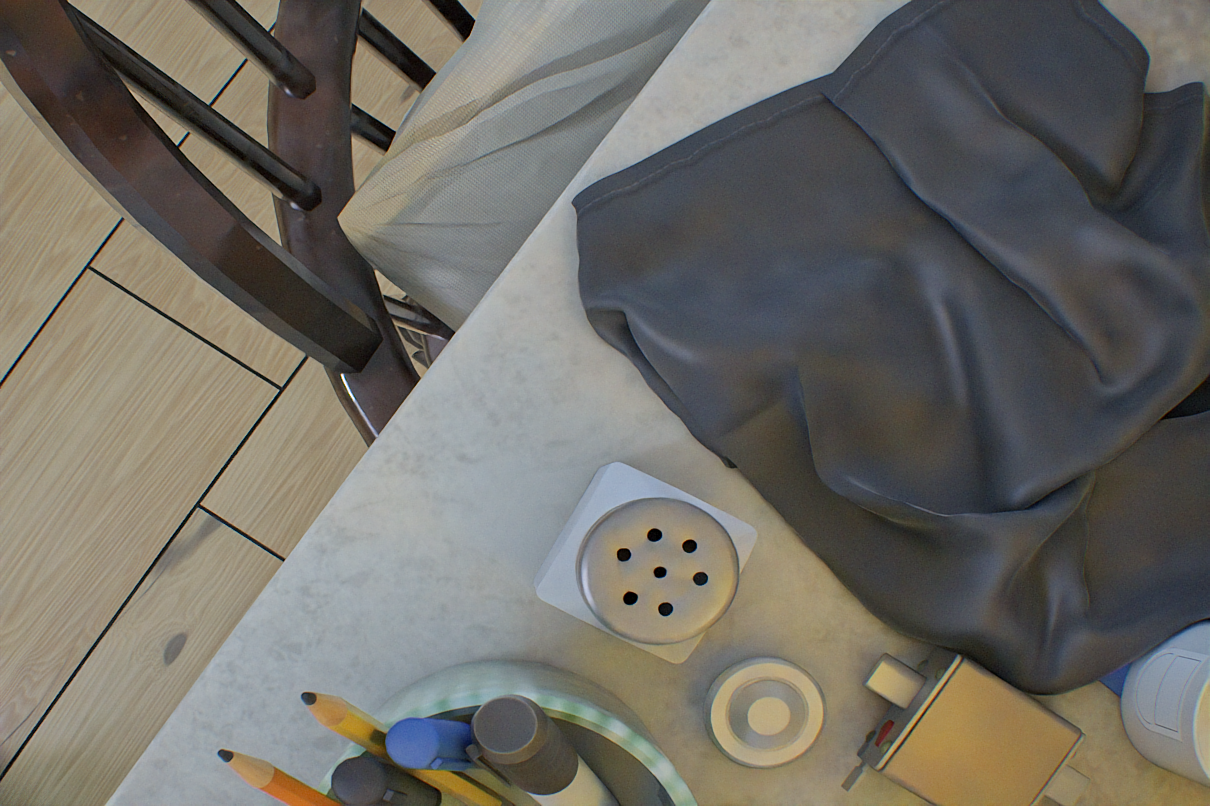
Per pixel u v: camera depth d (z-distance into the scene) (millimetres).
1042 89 517
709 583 419
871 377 503
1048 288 497
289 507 1316
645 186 516
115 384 1320
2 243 1324
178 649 1312
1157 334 490
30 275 1323
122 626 1313
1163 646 495
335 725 361
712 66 521
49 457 1318
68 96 457
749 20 521
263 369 1320
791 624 514
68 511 1316
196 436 1318
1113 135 508
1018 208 502
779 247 517
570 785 424
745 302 508
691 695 514
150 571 1316
